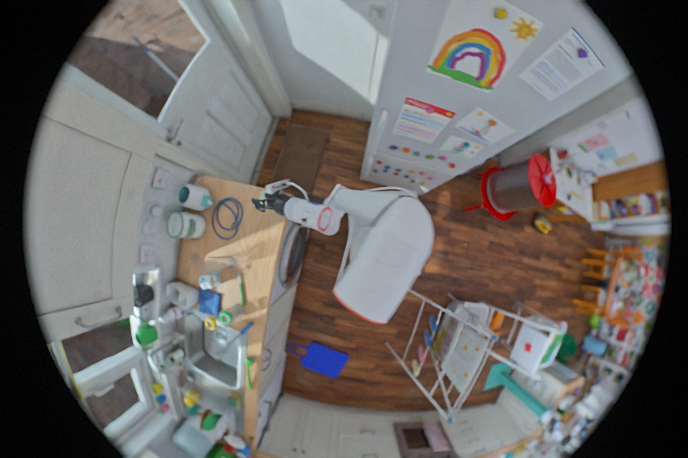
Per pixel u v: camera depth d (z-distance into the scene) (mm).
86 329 139
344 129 1787
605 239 1675
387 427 1278
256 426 748
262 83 1261
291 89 1508
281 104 1562
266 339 984
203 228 807
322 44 954
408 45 355
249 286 804
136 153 275
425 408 1564
